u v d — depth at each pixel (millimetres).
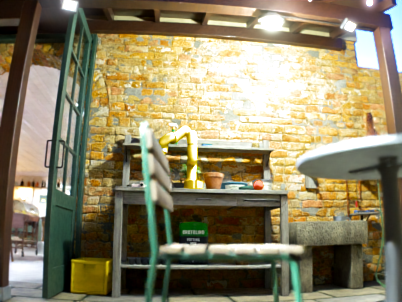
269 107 3776
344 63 4000
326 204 3608
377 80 4003
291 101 3806
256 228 3492
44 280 2357
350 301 2436
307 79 3900
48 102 6108
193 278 3322
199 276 3326
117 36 3764
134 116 3587
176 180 3503
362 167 1208
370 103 3938
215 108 3691
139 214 3401
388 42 2912
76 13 2874
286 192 2980
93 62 3565
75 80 3080
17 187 12767
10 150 2366
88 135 3498
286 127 3738
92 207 3351
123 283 3156
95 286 2766
